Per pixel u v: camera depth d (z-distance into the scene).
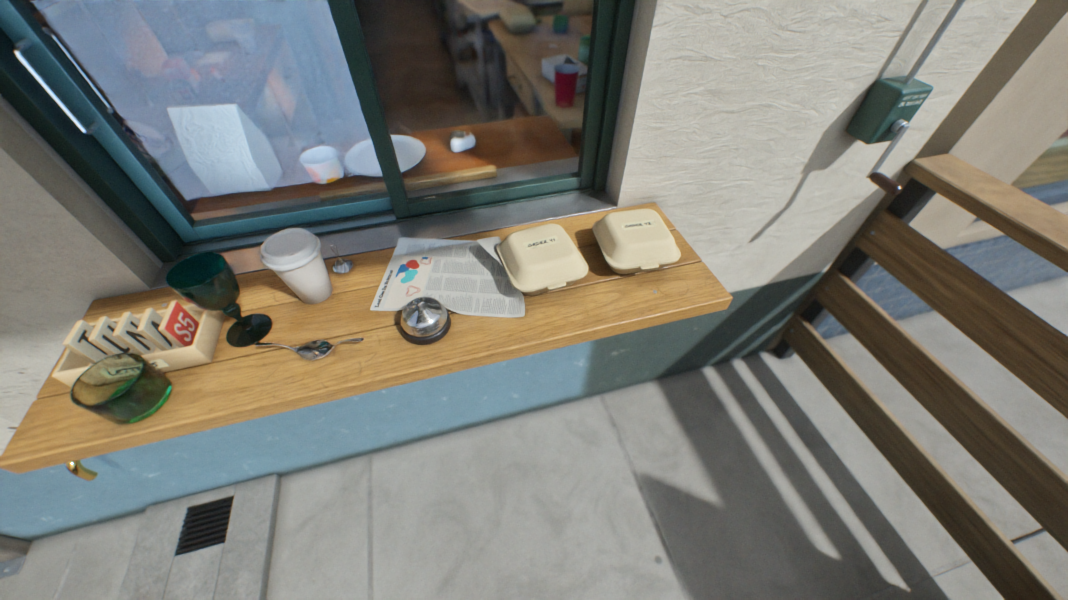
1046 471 0.994
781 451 1.536
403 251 0.850
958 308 1.102
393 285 0.784
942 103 0.985
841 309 1.441
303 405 0.648
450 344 0.693
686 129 0.842
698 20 0.687
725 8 0.684
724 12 0.689
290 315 0.736
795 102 0.866
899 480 1.465
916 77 0.904
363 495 1.437
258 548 1.292
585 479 1.471
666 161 0.890
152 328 0.639
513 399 1.523
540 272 0.715
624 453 1.534
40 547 1.334
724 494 1.435
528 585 1.261
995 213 0.961
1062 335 0.926
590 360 1.460
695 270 0.810
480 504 1.416
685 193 0.977
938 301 1.144
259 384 0.643
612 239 0.768
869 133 0.907
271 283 0.790
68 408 0.616
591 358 1.451
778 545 1.331
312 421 1.269
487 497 1.431
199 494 1.400
